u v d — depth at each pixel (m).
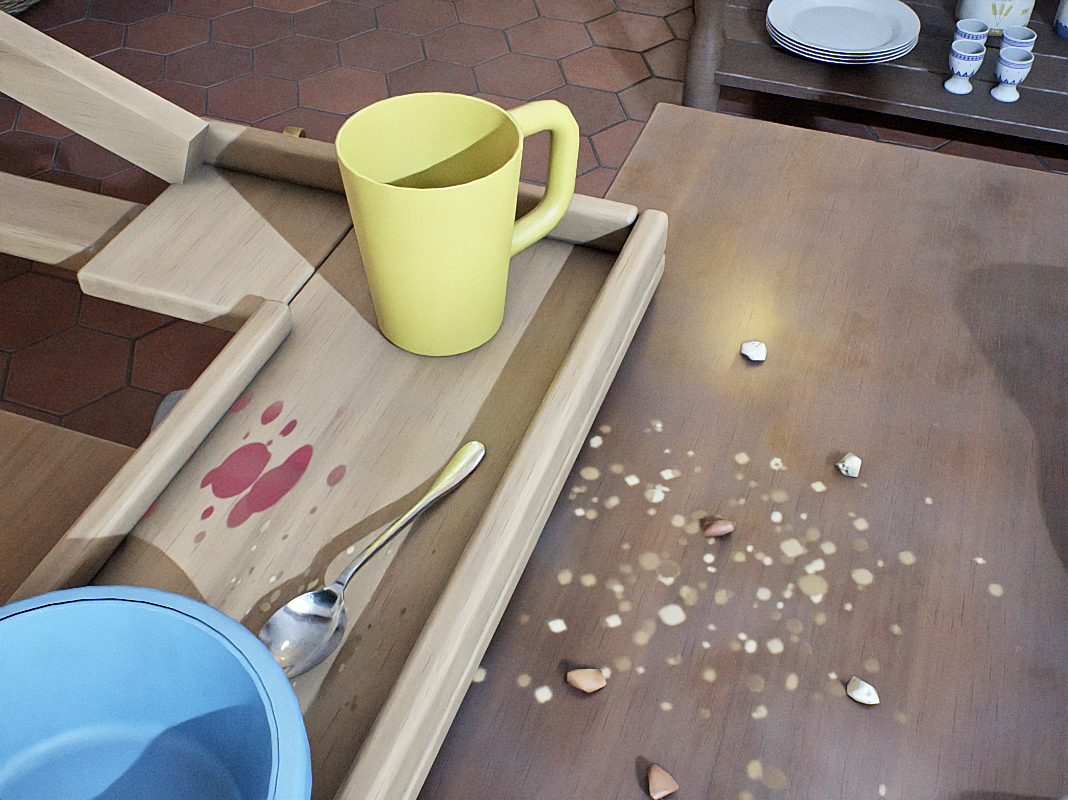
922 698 0.349
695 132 0.584
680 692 0.350
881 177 0.555
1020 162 1.963
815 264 0.505
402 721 0.302
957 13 1.997
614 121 2.056
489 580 0.338
